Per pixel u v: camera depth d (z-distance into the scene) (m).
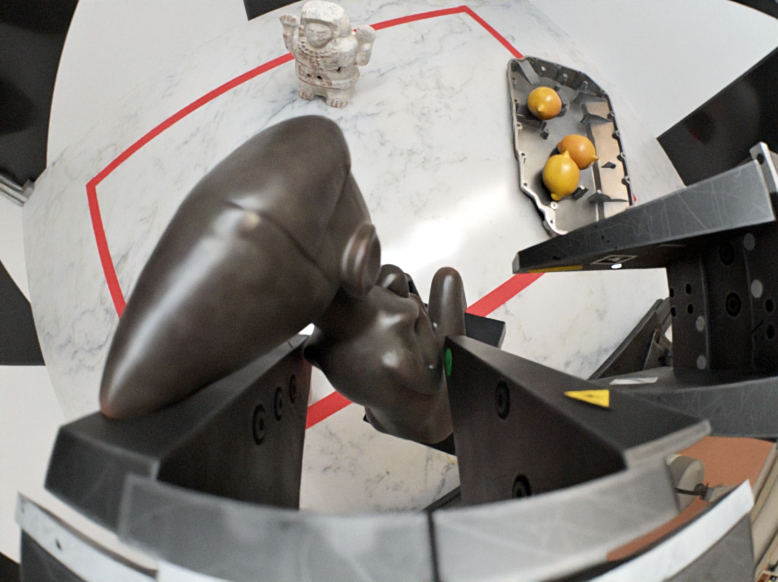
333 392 0.413
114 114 0.427
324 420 0.406
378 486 0.400
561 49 0.573
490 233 0.470
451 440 0.165
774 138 0.250
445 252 0.457
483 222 0.471
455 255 0.458
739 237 0.065
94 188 0.404
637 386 0.086
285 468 0.073
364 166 0.463
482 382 0.079
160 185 0.422
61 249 0.380
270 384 0.067
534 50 0.556
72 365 0.358
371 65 0.495
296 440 0.088
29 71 0.180
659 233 0.076
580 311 0.470
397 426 0.134
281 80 0.472
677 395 0.068
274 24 0.493
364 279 0.067
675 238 0.072
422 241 0.455
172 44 0.418
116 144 0.420
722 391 0.056
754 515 0.351
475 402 0.084
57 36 0.182
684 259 0.097
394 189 0.462
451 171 0.477
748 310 0.063
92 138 0.415
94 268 0.388
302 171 0.050
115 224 0.403
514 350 0.448
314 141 0.054
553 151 0.506
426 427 0.134
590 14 0.488
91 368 0.365
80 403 0.351
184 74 0.455
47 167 0.391
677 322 0.103
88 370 0.363
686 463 0.676
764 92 0.215
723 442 0.784
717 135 0.399
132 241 0.404
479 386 0.081
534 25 0.578
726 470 0.655
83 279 0.382
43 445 0.250
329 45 0.353
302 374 0.101
